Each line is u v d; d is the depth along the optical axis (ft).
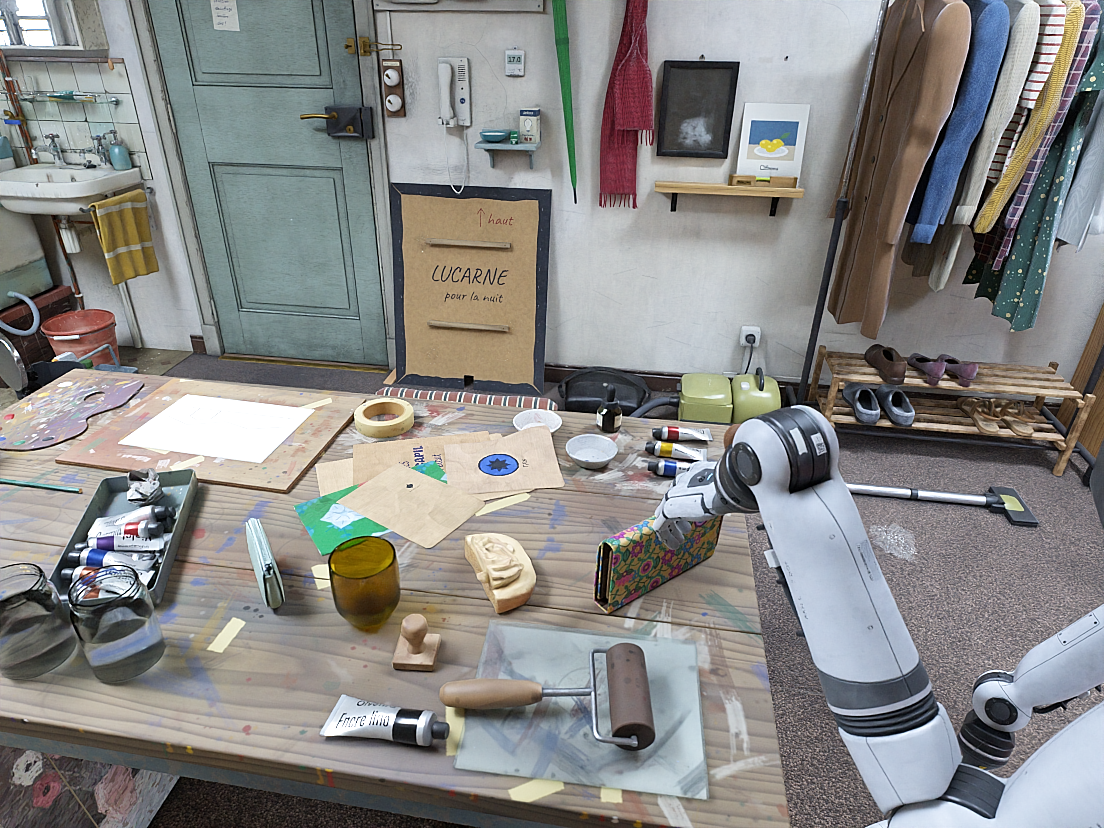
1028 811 1.518
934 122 6.470
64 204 8.840
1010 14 6.269
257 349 10.752
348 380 10.154
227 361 10.675
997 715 3.082
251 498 3.483
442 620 2.789
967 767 1.765
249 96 8.973
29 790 3.770
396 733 2.267
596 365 9.957
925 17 6.438
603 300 9.488
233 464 3.691
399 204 9.255
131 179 9.451
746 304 9.197
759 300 9.145
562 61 8.010
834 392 8.134
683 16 7.791
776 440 1.810
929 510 7.573
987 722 3.125
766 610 6.265
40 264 10.138
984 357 9.021
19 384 7.647
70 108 9.408
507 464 3.750
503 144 8.349
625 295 9.405
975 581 6.616
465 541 3.081
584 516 3.381
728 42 7.839
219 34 8.691
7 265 9.607
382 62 8.480
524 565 2.921
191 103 9.135
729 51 7.878
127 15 8.746
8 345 7.442
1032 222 7.047
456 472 3.675
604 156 8.503
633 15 7.695
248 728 2.358
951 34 6.154
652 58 8.034
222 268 10.193
